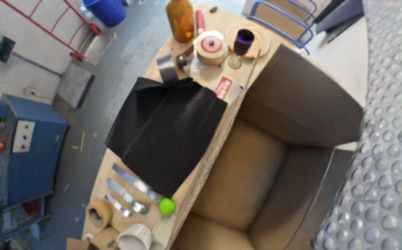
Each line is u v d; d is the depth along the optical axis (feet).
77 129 4.242
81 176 4.140
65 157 4.182
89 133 4.231
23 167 2.322
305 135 0.974
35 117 2.561
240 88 1.546
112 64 4.371
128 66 4.357
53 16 2.550
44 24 2.415
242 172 1.480
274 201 1.294
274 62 0.548
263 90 0.753
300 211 0.892
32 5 1.692
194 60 1.561
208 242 1.023
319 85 0.510
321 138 0.848
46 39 2.796
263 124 1.302
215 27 1.599
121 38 4.436
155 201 1.480
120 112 1.537
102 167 1.504
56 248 3.882
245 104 1.041
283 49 0.468
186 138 1.476
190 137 1.469
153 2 4.536
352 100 0.448
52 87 4.029
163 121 1.494
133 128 1.516
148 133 1.469
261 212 1.399
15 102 2.177
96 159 4.177
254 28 1.511
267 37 1.501
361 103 1.024
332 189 0.717
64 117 4.275
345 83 1.364
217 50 1.385
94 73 4.361
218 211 1.457
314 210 0.771
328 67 1.858
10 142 1.795
